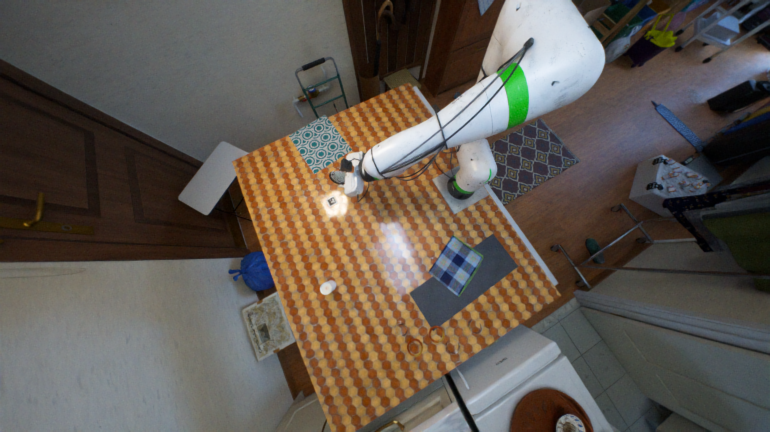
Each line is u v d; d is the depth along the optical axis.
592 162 1.815
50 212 0.641
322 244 0.839
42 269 0.567
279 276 0.804
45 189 0.648
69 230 0.665
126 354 0.664
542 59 0.281
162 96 1.066
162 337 0.791
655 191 1.543
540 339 0.727
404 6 1.160
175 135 1.290
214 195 1.183
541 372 0.659
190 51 0.964
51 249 0.599
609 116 1.956
